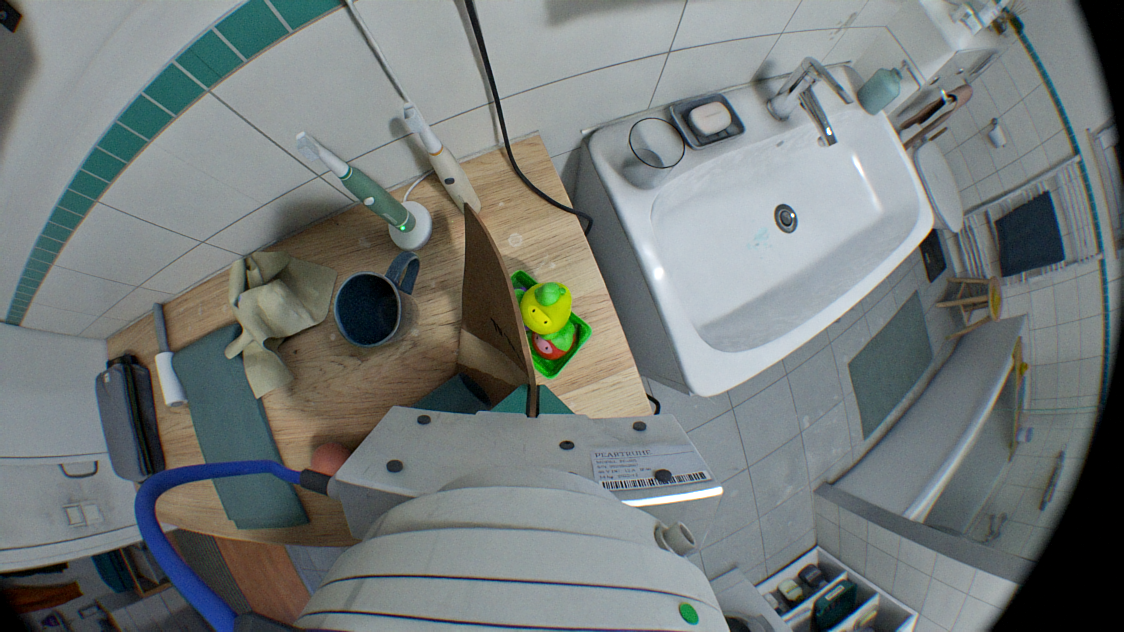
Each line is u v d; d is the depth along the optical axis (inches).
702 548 37.89
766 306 21.62
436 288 18.19
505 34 12.31
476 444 4.91
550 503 2.34
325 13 8.63
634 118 21.16
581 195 28.77
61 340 14.73
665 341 19.57
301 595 40.52
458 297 17.94
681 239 23.97
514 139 19.75
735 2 12.81
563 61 14.82
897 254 16.15
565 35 13.23
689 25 14.13
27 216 6.03
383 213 15.35
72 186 7.31
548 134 20.67
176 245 15.41
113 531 14.21
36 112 3.93
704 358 17.01
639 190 19.90
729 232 23.83
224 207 14.89
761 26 14.90
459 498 2.48
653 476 3.86
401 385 17.06
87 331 17.61
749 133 20.01
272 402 17.48
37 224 6.88
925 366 36.51
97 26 4.10
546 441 5.01
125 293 16.48
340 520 15.18
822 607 18.21
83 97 5.39
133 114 7.38
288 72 10.03
